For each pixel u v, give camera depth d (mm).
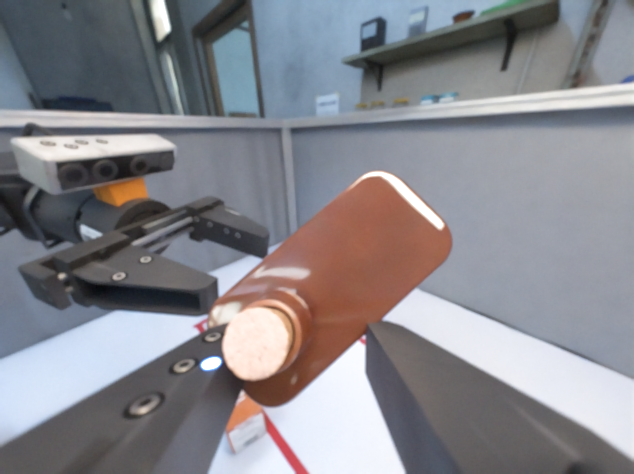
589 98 398
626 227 433
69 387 501
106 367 542
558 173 473
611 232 447
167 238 195
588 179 447
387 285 101
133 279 132
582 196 459
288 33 1562
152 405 53
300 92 1652
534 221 524
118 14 3345
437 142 608
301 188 1057
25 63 2901
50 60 3030
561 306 536
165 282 134
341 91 1420
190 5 2291
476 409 52
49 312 614
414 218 106
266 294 103
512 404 54
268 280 106
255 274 108
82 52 3203
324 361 99
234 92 3076
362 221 107
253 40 1799
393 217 106
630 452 378
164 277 137
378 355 84
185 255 830
